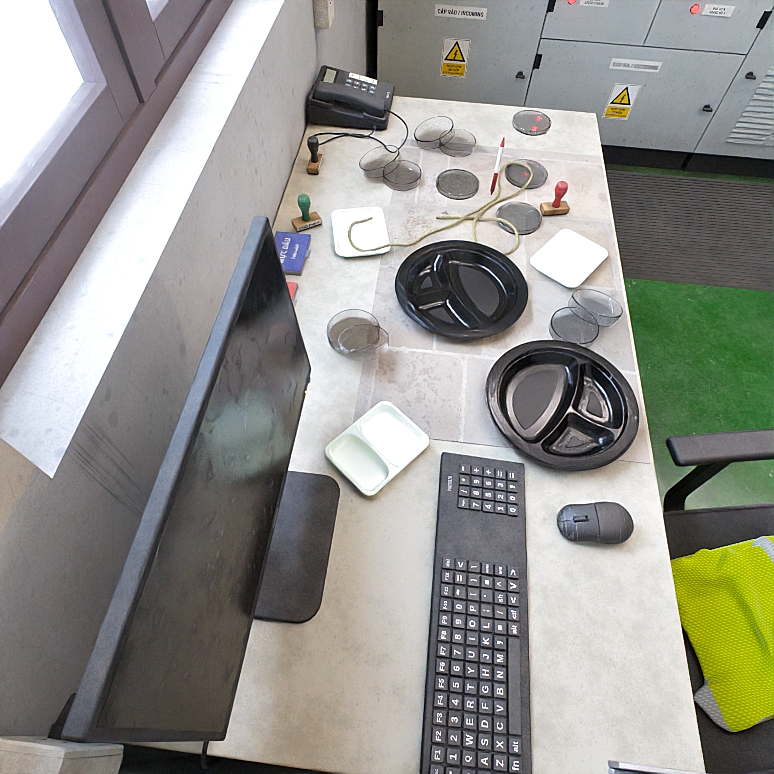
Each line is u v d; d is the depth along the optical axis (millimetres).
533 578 781
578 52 2152
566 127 1397
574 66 2197
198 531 480
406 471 867
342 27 1716
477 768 646
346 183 1255
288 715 683
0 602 478
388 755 663
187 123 857
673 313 2054
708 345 1974
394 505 836
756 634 990
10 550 483
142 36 789
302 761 657
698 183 2475
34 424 562
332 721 680
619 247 2233
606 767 661
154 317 700
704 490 1666
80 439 569
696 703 945
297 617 735
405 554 795
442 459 860
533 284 1092
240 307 542
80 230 688
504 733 664
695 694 941
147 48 806
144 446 711
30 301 613
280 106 1148
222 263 915
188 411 468
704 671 965
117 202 752
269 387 649
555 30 2096
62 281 664
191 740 501
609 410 933
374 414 911
